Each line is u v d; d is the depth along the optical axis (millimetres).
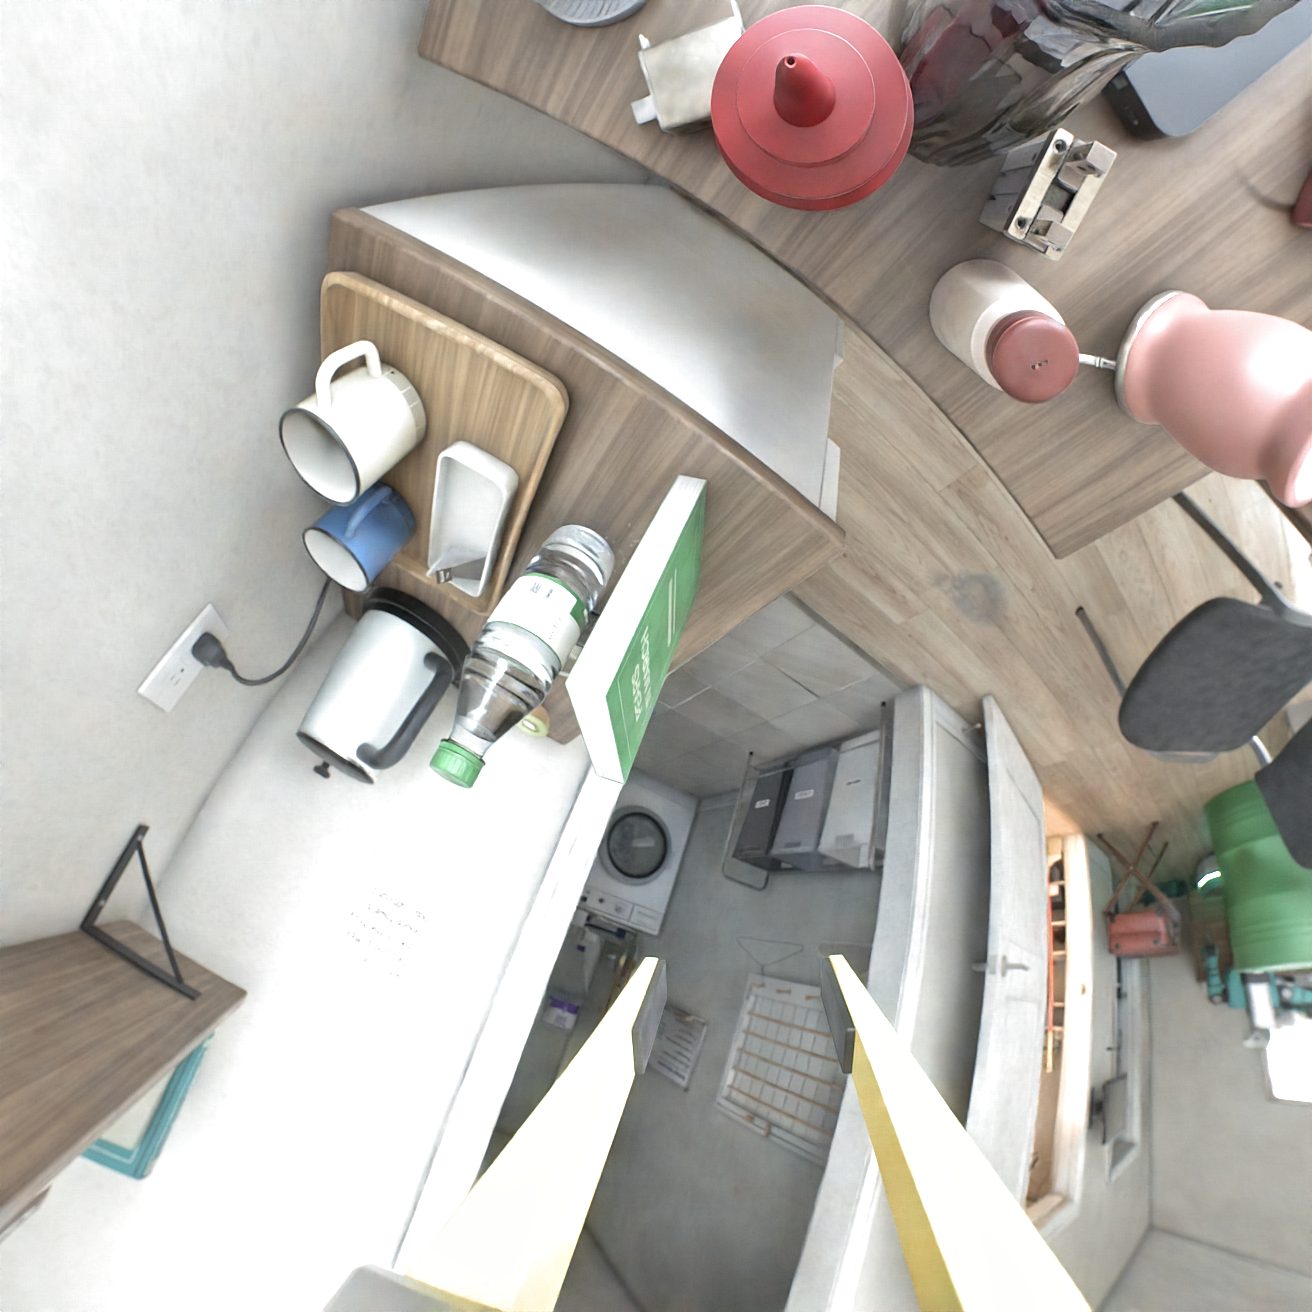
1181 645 609
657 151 180
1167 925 1496
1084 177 100
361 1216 304
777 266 688
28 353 87
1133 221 127
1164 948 1443
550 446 287
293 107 121
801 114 60
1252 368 99
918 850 1218
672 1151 1390
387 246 206
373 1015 466
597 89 154
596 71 146
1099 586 1026
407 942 541
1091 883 2029
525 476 330
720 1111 1396
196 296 155
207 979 324
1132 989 2129
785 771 2101
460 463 331
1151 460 216
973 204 158
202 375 196
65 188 65
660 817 2887
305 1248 247
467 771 258
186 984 282
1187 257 125
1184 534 805
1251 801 1285
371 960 501
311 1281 226
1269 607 464
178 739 351
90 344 113
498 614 305
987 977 945
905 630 1410
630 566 246
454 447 305
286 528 408
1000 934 998
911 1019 935
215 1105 287
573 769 804
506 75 149
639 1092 1792
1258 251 103
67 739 192
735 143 78
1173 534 821
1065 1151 1126
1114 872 2520
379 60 135
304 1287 218
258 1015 377
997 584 1157
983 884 1354
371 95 151
